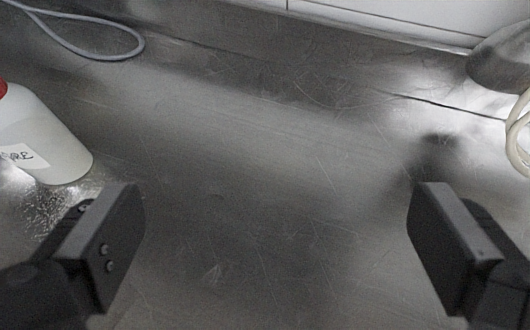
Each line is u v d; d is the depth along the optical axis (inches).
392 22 17.06
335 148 18.51
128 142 19.11
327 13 17.88
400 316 14.70
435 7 15.75
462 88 18.14
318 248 16.09
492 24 15.53
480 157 17.98
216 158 18.47
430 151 18.24
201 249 16.25
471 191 17.15
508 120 14.49
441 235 4.09
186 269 15.86
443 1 15.42
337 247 16.09
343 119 19.35
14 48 22.61
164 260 16.08
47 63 21.95
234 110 19.88
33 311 3.04
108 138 19.27
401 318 14.66
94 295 3.89
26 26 23.50
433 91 18.94
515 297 3.10
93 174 18.27
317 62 20.06
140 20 22.41
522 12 14.75
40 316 3.00
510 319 2.93
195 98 20.37
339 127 19.12
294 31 18.81
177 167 18.30
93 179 18.13
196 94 20.50
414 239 4.88
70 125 19.74
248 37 20.33
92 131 19.51
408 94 19.71
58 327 2.70
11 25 23.58
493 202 16.85
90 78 21.29
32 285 3.27
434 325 14.51
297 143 18.74
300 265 15.77
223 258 16.03
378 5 16.58
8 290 3.23
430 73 18.04
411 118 19.22
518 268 3.38
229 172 18.06
